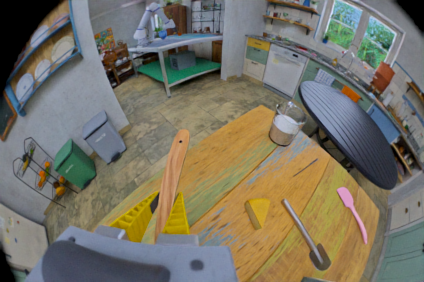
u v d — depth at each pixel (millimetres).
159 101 1792
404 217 663
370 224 310
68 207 867
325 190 373
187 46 3136
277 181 379
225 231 306
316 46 1295
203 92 1935
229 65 1947
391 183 478
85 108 818
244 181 373
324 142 1503
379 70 658
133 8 1992
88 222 862
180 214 110
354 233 299
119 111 1215
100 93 873
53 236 605
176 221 99
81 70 521
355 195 369
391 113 815
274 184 374
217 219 319
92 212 922
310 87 888
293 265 265
